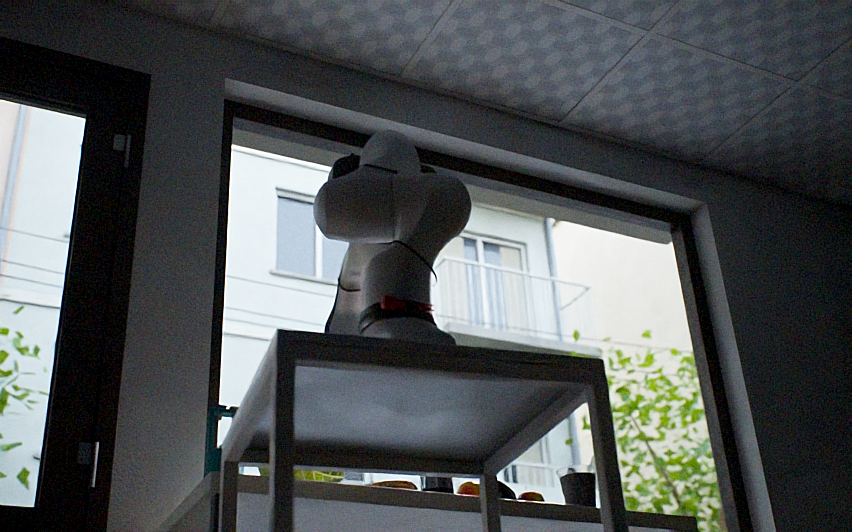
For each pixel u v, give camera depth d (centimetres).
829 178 385.5
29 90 261.1
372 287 156.4
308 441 159.8
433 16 297.5
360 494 193.5
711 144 361.7
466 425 157.4
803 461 328.1
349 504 193.2
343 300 223.5
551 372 137.9
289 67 304.0
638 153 359.7
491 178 334.3
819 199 397.1
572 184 349.6
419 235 160.0
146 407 237.4
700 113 345.5
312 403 146.0
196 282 257.9
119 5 285.8
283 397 123.5
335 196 163.1
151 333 246.2
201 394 245.0
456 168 329.2
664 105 340.5
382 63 314.3
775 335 349.4
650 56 318.3
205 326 253.6
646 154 361.5
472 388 144.4
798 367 347.4
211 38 295.5
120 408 234.5
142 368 241.2
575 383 138.6
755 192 380.4
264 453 161.4
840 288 377.7
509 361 136.8
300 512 196.1
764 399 332.8
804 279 370.4
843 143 365.6
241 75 294.4
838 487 330.1
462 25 301.4
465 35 305.3
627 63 320.7
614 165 351.0
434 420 154.7
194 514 193.4
